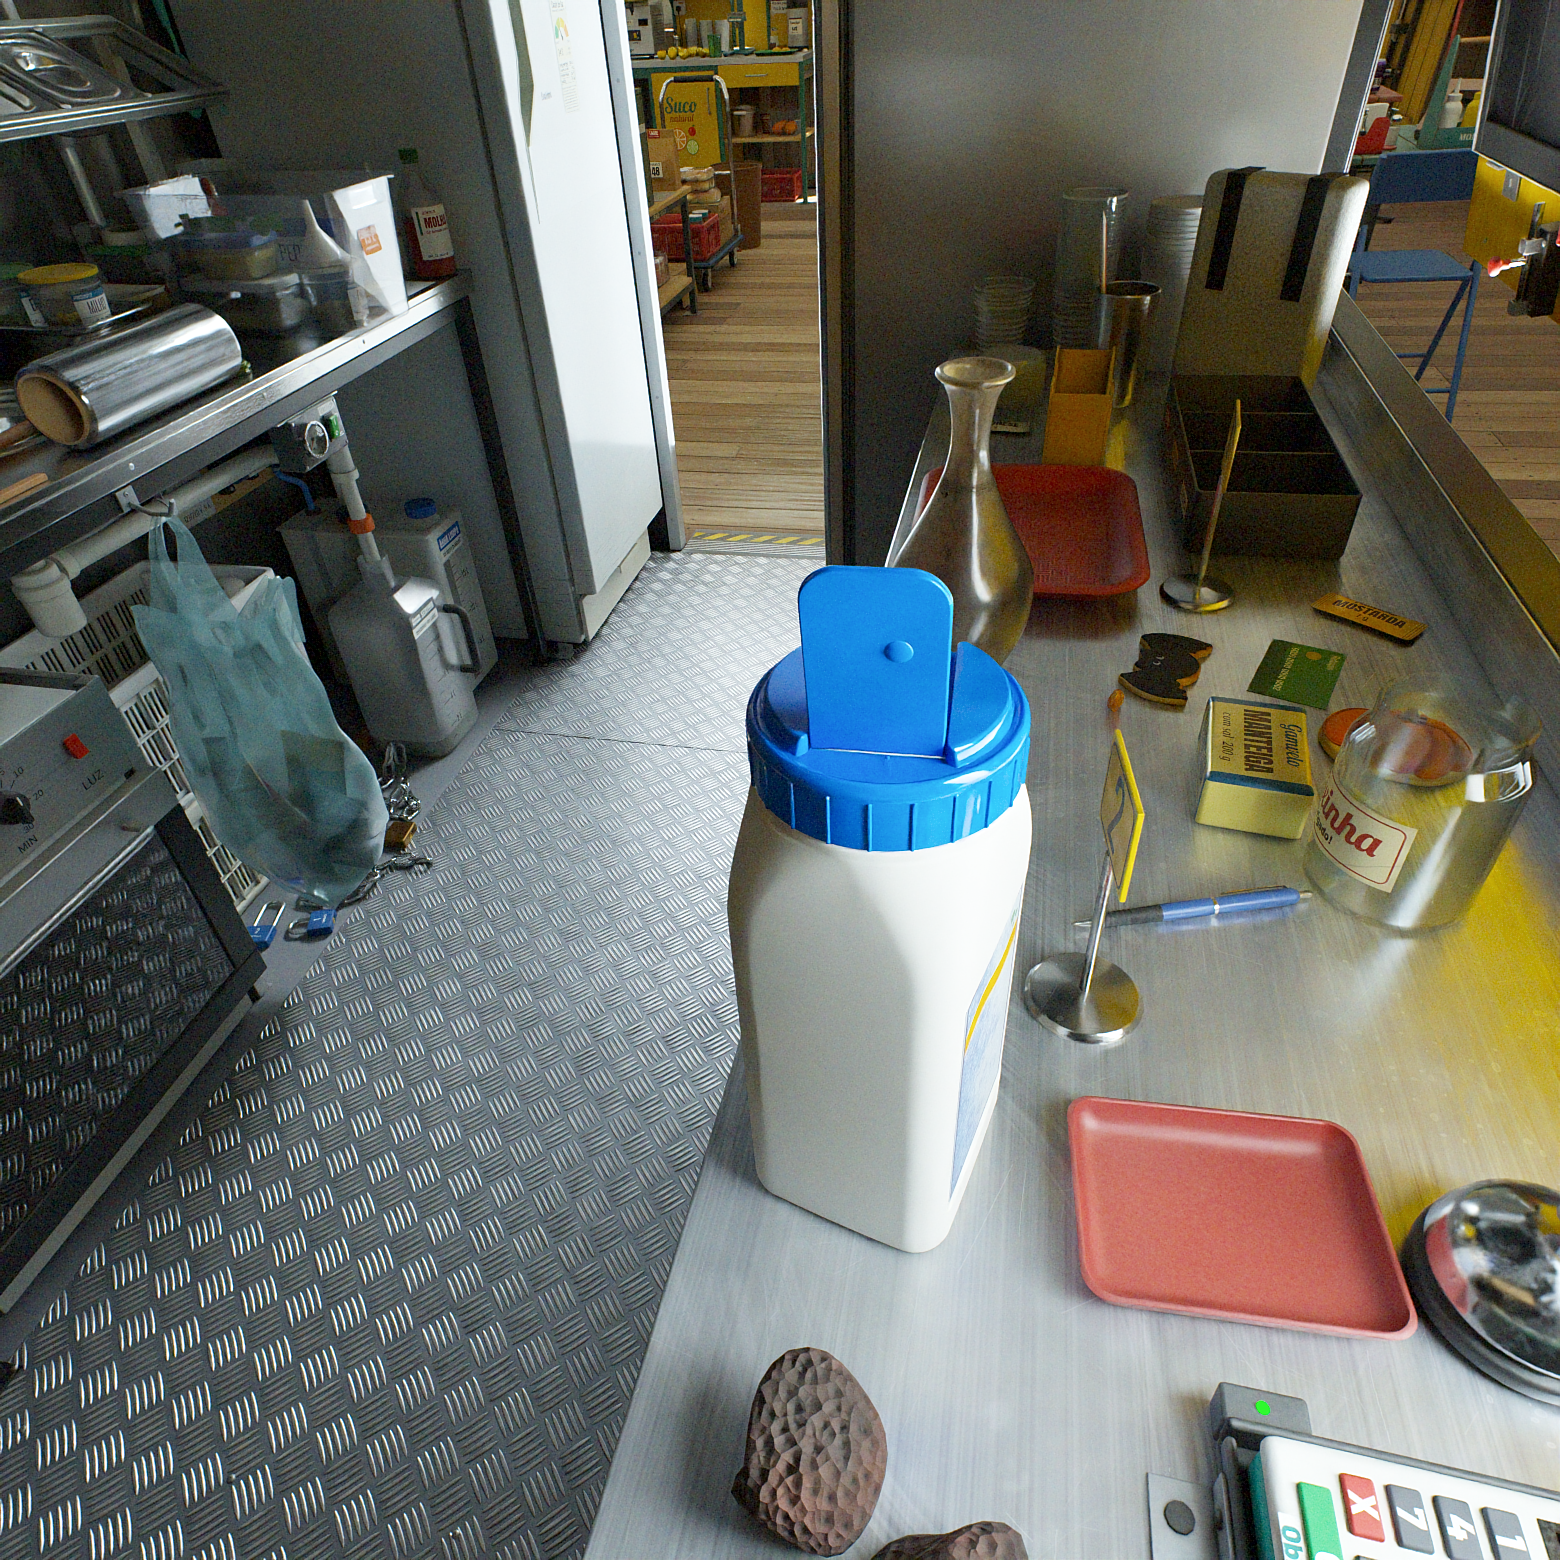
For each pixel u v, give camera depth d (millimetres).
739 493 3389
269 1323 1333
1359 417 1120
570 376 2251
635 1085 1587
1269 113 1273
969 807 314
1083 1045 526
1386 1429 387
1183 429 1028
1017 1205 460
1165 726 739
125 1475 1209
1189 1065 514
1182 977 558
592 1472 1182
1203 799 640
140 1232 1442
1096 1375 405
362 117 1959
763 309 5219
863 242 1452
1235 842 640
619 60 2337
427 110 1927
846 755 317
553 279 2132
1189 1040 525
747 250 6330
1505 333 4270
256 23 1904
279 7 1880
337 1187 1478
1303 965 561
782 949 356
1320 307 1131
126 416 1316
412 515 2226
